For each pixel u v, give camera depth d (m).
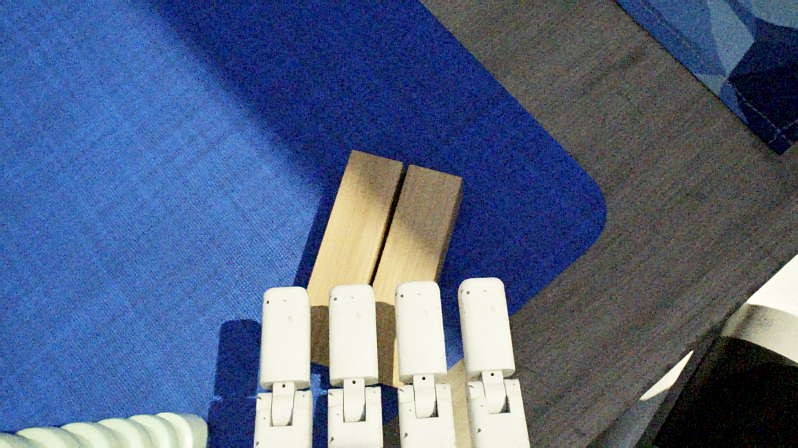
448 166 0.274
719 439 0.537
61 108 0.295
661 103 0.274
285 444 0.177
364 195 0.248
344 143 0.280
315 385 0.258
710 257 0.258
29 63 0.302
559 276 0.262
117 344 0.269
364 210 0.247
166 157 0.286
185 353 0.266
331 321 0.197
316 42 0.292
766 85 0.270
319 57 0.290
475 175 0.272
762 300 0.618
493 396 0.188
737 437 0.520
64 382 0.267
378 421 0.182
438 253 0.241
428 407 0.187
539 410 0.251
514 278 0.261
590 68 0.280
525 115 0.276
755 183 0.263
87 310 0.273
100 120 0.292
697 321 0.253
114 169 0.286
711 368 0.581
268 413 0.182
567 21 0.286
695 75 0.274
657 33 0.279
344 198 0.249
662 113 0.273
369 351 0.192
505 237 0.265
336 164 0.278
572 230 0.263
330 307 0.199
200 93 0.291
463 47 0.285
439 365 0.191
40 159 0.291
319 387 0.258
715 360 0.583
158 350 0.267
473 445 0.183
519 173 0.270
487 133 0.275
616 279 0.260
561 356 0.255
